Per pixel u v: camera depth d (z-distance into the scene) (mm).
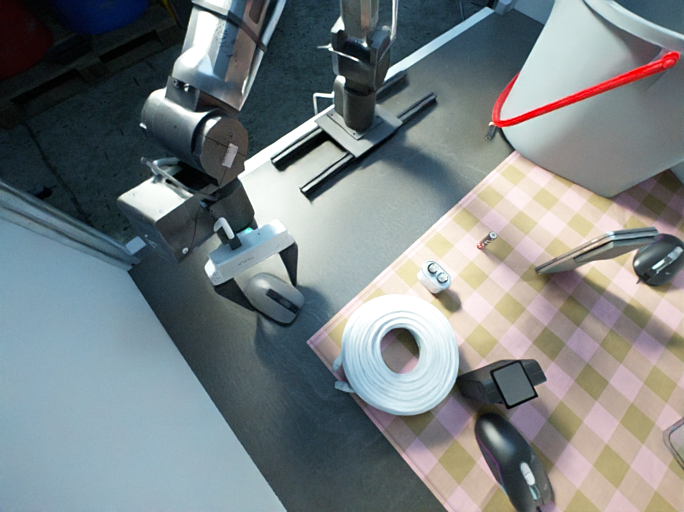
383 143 592
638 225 523
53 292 289
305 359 433
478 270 487
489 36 731
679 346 442
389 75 675
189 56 211
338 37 421
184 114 218
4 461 155
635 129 424
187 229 261
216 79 215
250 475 353
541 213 531
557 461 384
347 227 518
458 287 476
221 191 288
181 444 289
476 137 600
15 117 1526
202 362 430
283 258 412
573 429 398
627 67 372
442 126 611
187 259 492
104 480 196
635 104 399
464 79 668
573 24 398
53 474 171
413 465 382
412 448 389
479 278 482
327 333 446
